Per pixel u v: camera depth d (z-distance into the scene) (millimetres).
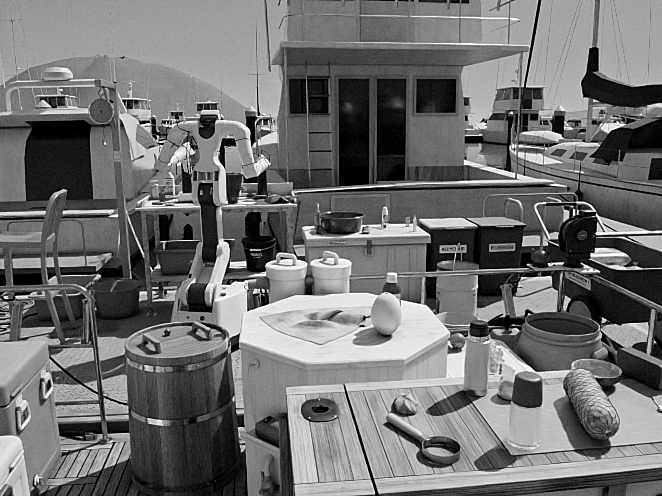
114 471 2616
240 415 3159
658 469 1197
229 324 3944
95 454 2751
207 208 4068
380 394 1552
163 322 4600
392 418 1385
